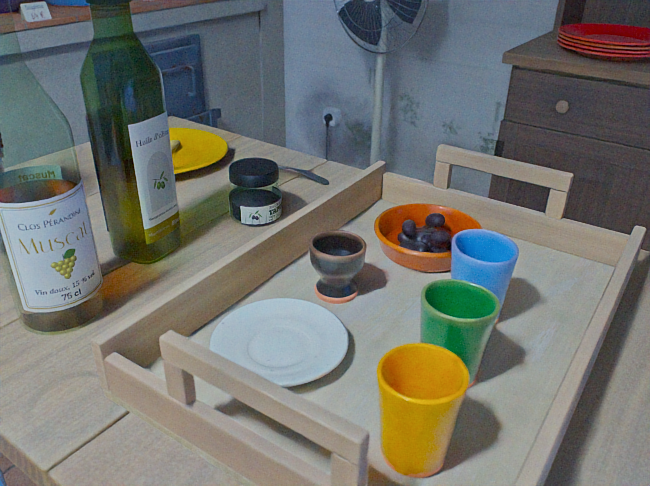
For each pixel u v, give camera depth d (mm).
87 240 496
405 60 2348
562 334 507
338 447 306
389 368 379
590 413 439
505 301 548
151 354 464
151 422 420
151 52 2070
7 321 526
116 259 619
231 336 481
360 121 2592
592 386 464
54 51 1818
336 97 2617
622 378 472
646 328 529
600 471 394
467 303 453
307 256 614
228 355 460
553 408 368
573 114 1586
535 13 1995
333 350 466
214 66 2370
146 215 581
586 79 1537
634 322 536
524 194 1765
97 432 419
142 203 573
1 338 506
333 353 462
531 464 331
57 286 485
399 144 2520
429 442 356
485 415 425
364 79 2495
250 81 2566
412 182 697
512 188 1780
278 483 354
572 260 614
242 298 547
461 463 389
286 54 2686
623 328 528
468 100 2258
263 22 2514
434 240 591
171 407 392
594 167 1614
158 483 382
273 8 2538
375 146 2215
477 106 2247
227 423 370
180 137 905
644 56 1484
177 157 849
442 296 453
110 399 444
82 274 497
